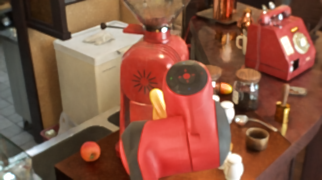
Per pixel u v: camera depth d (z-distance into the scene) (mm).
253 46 1901
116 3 3287
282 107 1529
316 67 1964
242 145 1424
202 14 2642
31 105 3081
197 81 669
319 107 1640
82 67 2593
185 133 672
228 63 2018
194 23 2541
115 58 2597
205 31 2415
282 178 2108
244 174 1290
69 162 1355
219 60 2051
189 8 2687
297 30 1881
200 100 666
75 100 2787
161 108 1015
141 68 1204
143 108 1270
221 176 1283
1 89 4056
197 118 667
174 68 688
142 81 1222
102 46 2661
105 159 1366
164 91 697
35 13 2669
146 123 700
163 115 1007
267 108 1639
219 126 677
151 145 667
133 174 621
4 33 3106
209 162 676
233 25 2499
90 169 1322
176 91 666
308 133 1514
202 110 669
